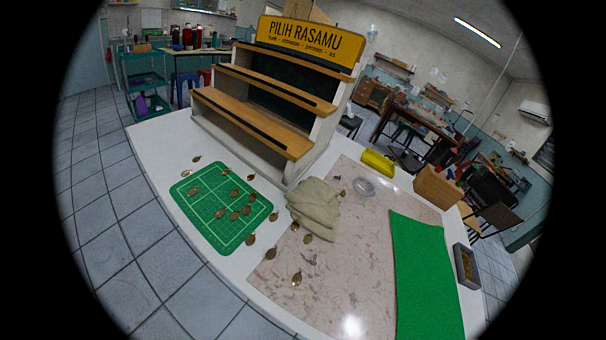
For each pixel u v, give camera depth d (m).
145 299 0.390
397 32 3.284
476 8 1.206
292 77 0.448
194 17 2.350
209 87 0.413
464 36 2.188
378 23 3.412
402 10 2.791
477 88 2.731
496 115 2.503
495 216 0.600
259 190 0.308
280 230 0.254
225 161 0.339
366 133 2.731
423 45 3.092
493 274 0.869
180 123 0.393
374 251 0.259
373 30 3.440
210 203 0.247
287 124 0.529
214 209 0.242
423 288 0.205
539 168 1.082
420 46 3.147
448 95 3.276
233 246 0.206
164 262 0.562
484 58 2.303
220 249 0.195
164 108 1.382
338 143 0.561
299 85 0.448
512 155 1.752
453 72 2.957
